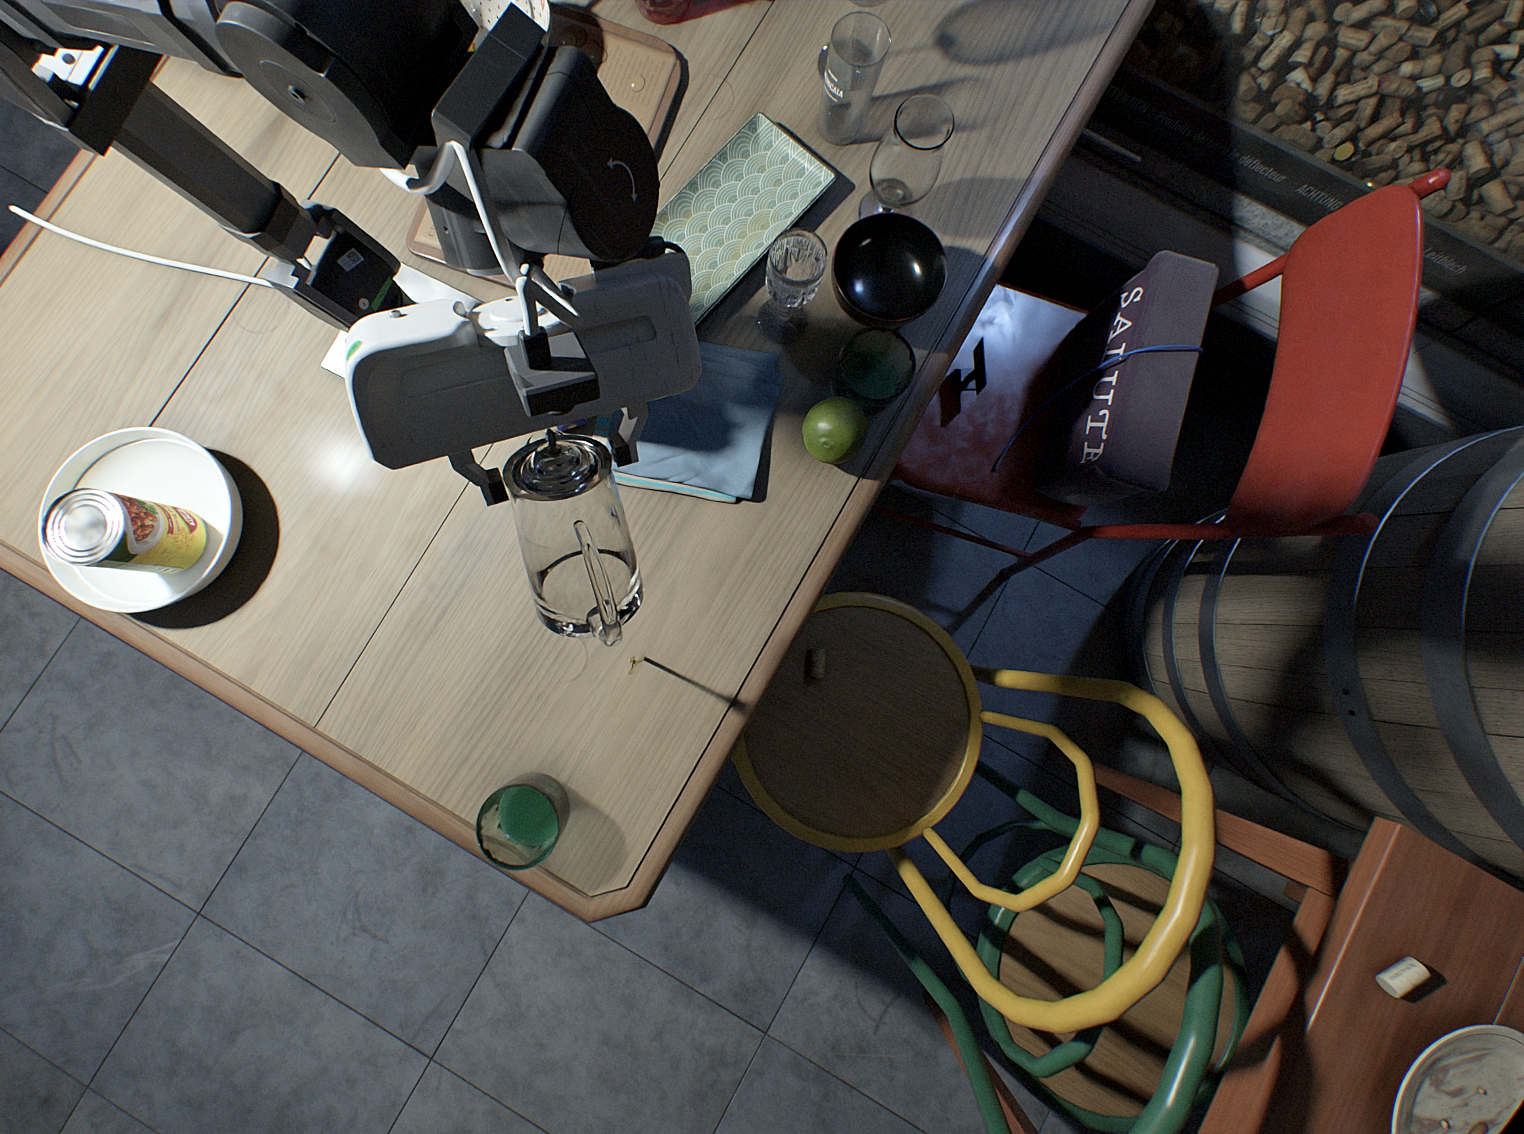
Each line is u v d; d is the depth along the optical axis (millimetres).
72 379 743
